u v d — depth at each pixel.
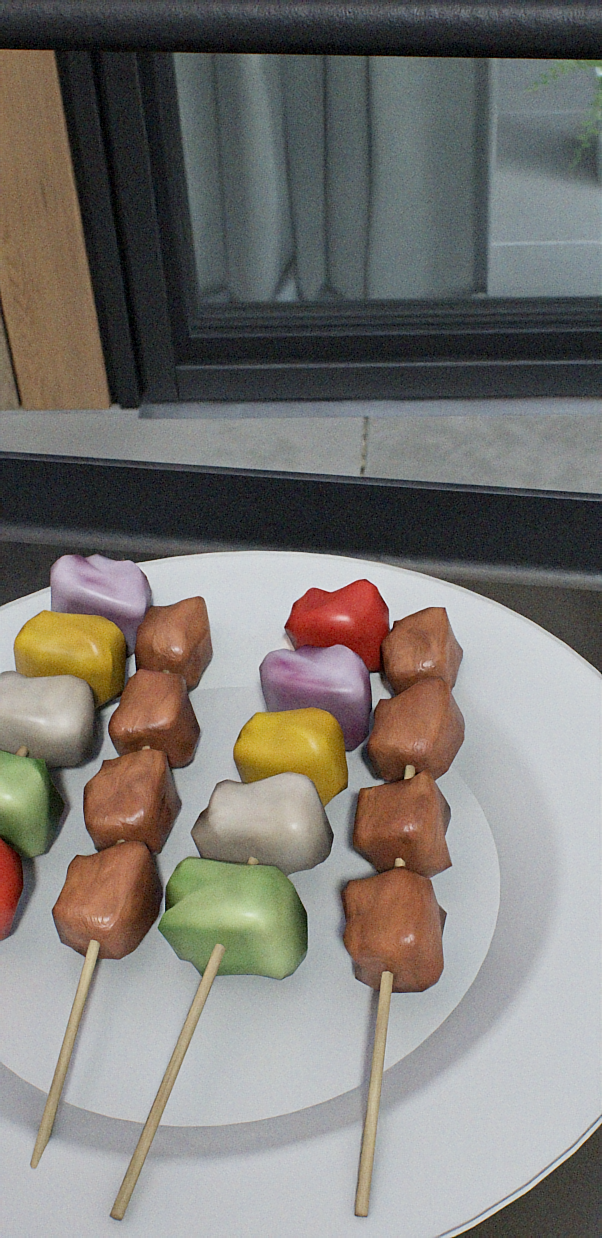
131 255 1.981
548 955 0.371
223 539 0.537
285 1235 0.315
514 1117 0.334
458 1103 0.339
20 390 2.114
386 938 0.358
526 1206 0.337
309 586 0.490
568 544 0.508
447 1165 0.326
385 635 0.457
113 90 1.842
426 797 0.390
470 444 2.007
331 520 0.522
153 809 0.403
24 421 2.115
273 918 0.363
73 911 0.376
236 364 2.083
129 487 0.531
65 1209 0.323
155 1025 0.376
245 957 0.371
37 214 1.941
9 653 0.472
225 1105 0.356
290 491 0.518
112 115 1.862
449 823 0.424
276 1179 0.327
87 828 0.404
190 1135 0.346
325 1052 0.367
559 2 0.462
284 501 0.521
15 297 2.020
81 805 0.437
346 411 2.086
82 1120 0.351
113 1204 0.324
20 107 1.852
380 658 0.457
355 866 0.414
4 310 2.034
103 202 1.925
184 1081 0.363
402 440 2.024
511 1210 0.337
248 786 0.397
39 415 2.126
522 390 2.075
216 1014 0.377
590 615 0.500
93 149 1.880
